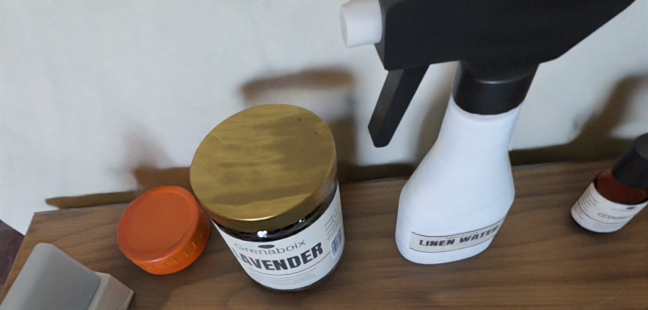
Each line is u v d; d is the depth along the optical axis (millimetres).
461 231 243
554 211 282
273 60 266
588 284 253
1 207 477
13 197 454
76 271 282
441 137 201
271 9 235
